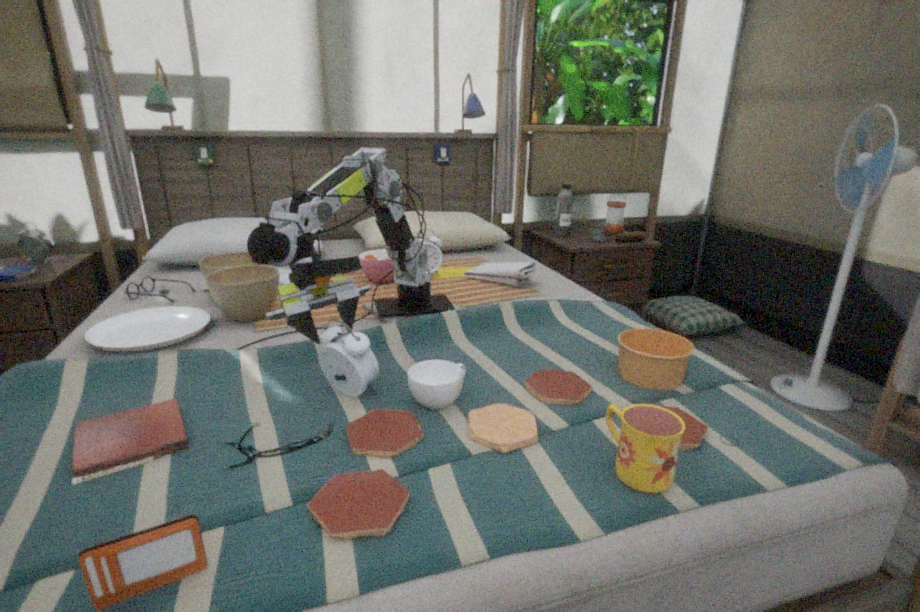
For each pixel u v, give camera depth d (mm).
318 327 1303
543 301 1394
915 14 1959
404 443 818
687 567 671
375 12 2175
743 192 2790
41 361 996
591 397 989
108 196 2091
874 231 2168
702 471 784
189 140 2024
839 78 2251
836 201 2313
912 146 2010
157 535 553
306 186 2215
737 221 2839
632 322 1366
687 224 3036
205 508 692
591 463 800
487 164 2430
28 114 1865
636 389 1022
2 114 1841
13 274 1644
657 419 773
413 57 2270
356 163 1150
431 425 890
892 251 2113
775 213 2619
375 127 2329
